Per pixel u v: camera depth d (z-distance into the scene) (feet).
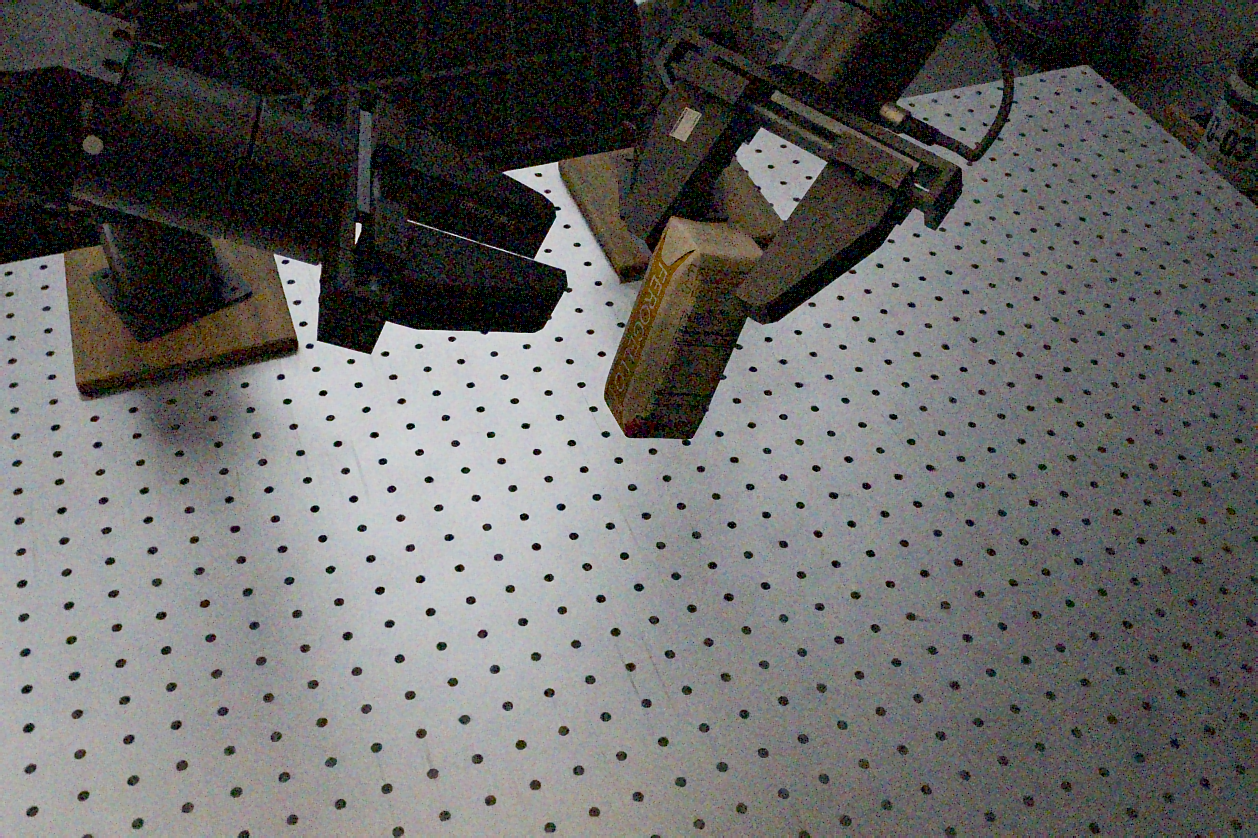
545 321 1.588
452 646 2.252
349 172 1.435
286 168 1.401
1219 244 3.241
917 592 2.390
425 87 6.206
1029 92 3.744
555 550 2.420
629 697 2.195
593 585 2.365
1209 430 2.746
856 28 1.611
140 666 2.192
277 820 2.002
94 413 2.619
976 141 3.536
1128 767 2.145
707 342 1.703
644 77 2.797
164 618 2.294
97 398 2.650
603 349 2.838
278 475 2.522
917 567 2.433
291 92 6.032
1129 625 2.371
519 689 2.196
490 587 2.350
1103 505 2.573
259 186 1.394
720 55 1.714
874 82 1.622
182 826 1.988
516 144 6.682
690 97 1.713
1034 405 2.776
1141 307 3.041
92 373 2.653
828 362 2.844
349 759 2.084
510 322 1.560
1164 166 3.492
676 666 2.245
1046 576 2.433
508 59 6.270
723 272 1.638
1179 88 9.500
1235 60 9.856
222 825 1.992
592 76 6.535
